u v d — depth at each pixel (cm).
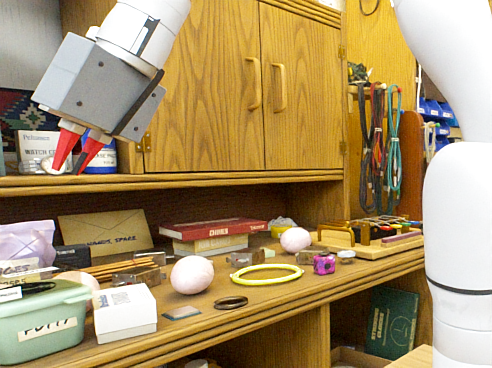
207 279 66.8
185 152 84.6
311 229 129.1
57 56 48.1
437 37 39.1
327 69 113.8
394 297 111.7
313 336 78.3
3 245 56.7
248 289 70.2
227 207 120.6
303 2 105.6
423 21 38.9
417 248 103.3
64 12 86.1
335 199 124.6
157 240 105.7
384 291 113.7
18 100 85.4
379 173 129.2
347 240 102.2
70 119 50.7
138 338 51.0
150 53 54.2
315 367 78.9
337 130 118.5
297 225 132.1
